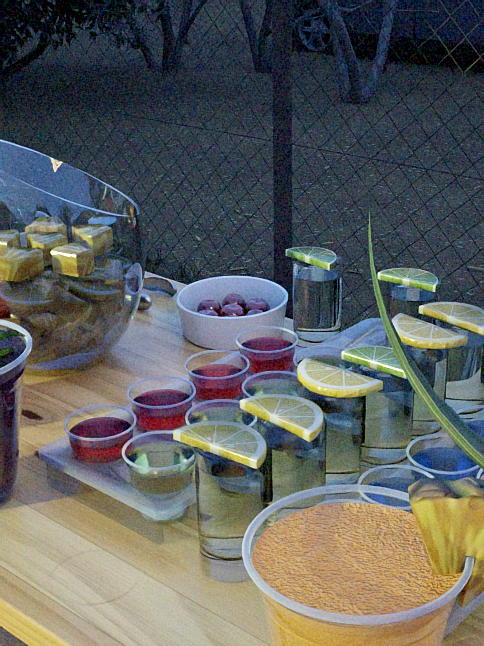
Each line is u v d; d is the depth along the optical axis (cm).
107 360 84.0
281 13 315.1
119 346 86.3
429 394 42.1
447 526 43.2
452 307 71.6
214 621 55.5
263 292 90.7
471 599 44.5
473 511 42.8
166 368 82.5
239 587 58.0
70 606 56.8
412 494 43.3
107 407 76.9
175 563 60.0
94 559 60.5
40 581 58.8
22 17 671.2
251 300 88.7
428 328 68.6
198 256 415.7
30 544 61.9
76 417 75.7
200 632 54.7
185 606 56.6
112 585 58.3
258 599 57.0
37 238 80.9
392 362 64.2
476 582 44.2
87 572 59.4
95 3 667.4
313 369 63.6
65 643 54.3
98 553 61.0
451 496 42.7
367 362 64.7
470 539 43.4
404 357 40.6
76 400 78.0
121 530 63.0
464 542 43.4
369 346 66.3
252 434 56.7
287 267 346.7
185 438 56.8
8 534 62.9
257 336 84.7
